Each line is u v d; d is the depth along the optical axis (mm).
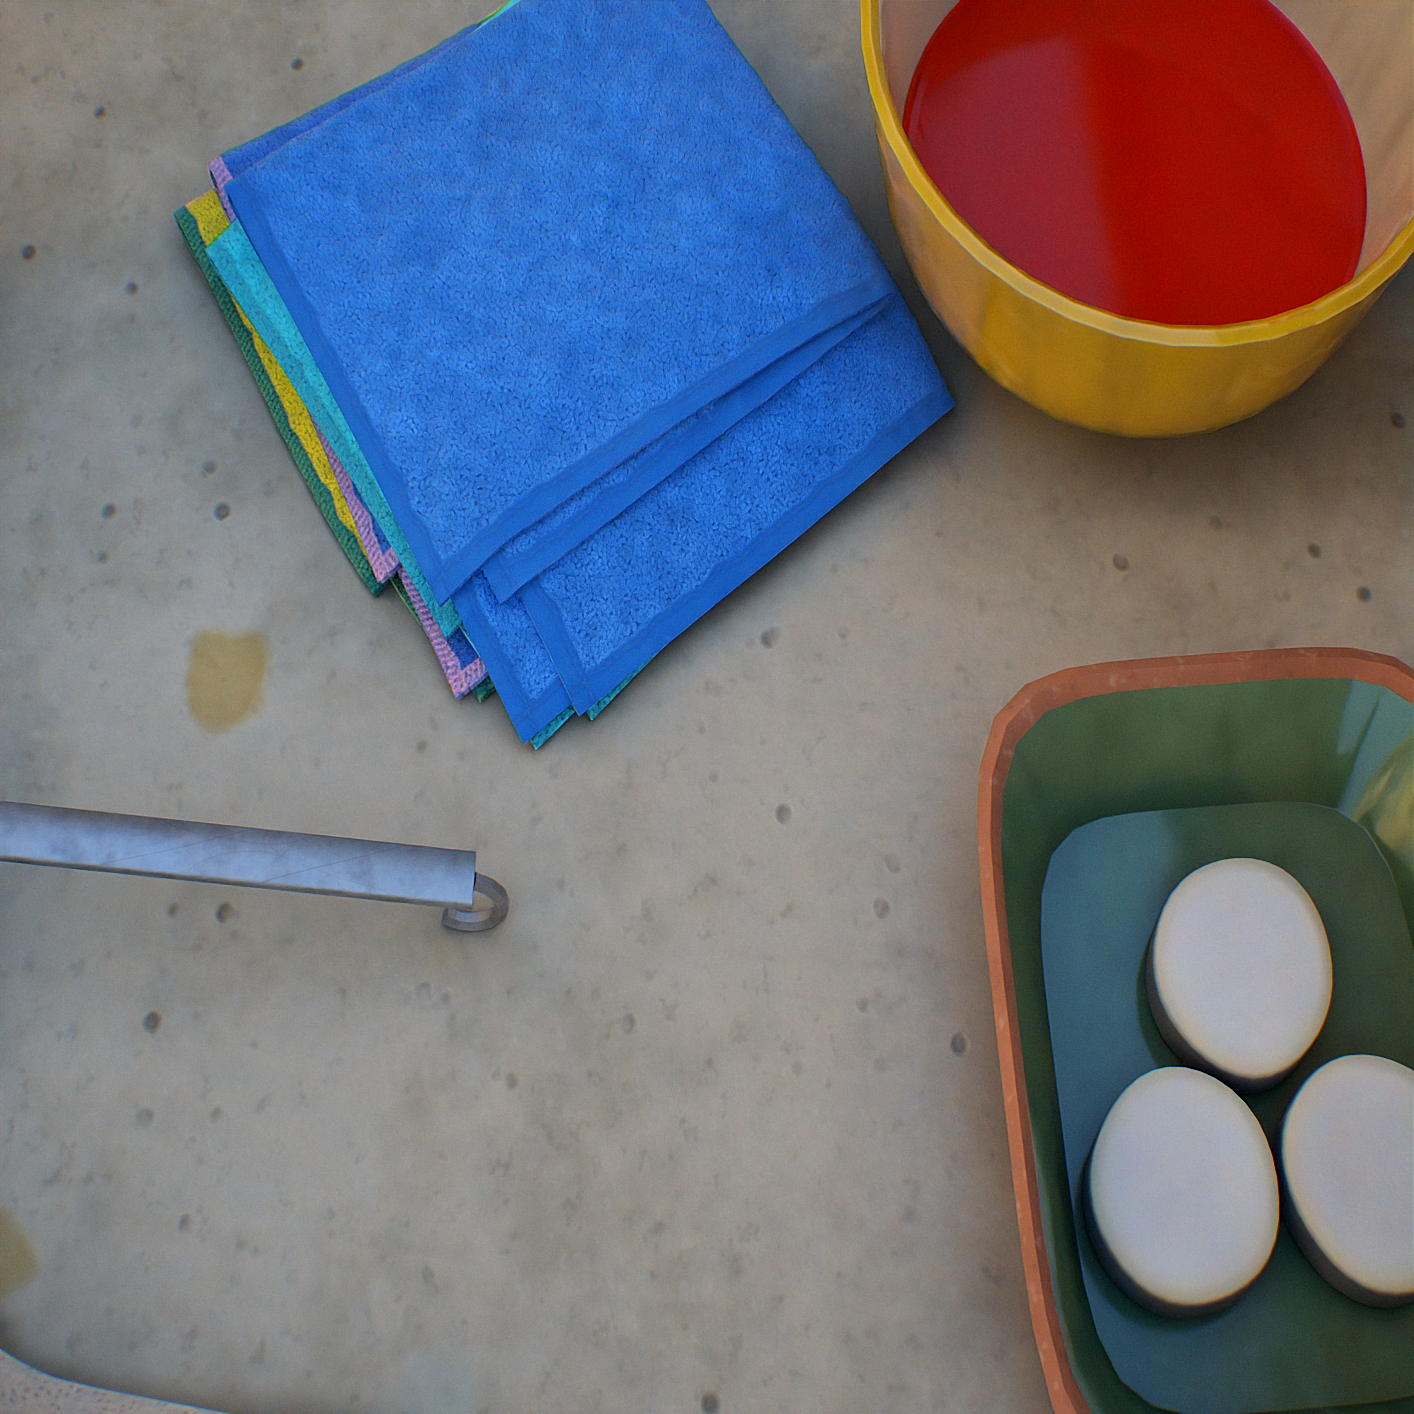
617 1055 451
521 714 478
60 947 460
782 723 486
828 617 498
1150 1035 447
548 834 473
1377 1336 420
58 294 537
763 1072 450
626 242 504
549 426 483
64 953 460
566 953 461
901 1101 447
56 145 558
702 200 510
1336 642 496
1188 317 491
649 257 502
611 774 480
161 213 548
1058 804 462
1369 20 507
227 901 465
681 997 457
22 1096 446
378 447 485
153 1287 429
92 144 558
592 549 484
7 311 534
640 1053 451
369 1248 433
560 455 482
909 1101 447
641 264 501
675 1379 422
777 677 491
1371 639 497
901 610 499
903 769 481
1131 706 458
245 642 494
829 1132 444
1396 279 543
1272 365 453
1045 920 458
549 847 472
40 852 435
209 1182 438
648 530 488
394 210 508
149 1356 423
